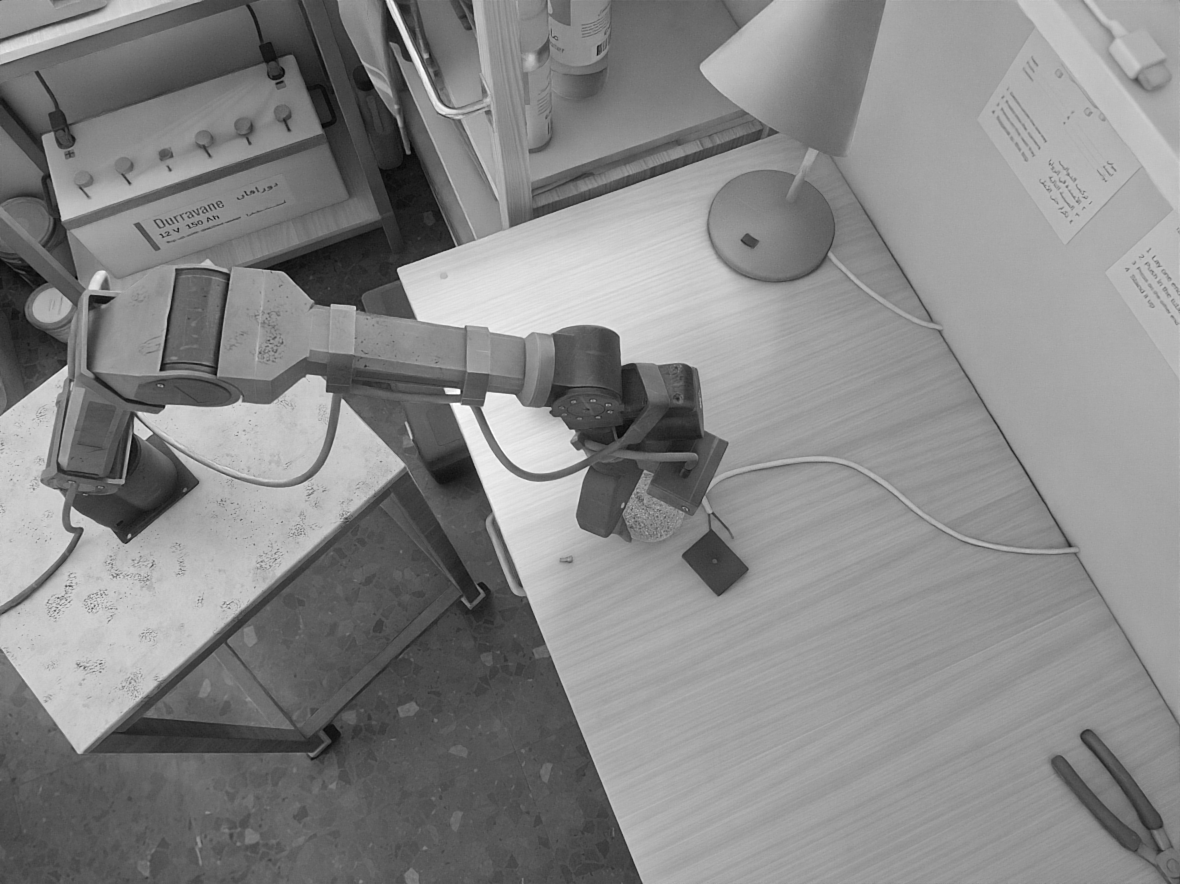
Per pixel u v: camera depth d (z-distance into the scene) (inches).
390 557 70.04
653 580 35.57
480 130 44.00
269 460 36.13
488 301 39.83
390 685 66.69
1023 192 31.33
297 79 67.80
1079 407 32.74
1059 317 31.98
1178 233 25.79
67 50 49.05
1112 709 33.94
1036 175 30.37
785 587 35.50
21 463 36.01
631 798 32.77
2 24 46.69
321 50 56.12
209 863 62.38
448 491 71.93
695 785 32.94
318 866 62.38
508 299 39.88
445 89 60.99
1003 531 36.35
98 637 33.64
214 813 63.51
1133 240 27.50
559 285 40.14
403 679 66.85
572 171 43.58
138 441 32.84
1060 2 16.43
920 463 37.34
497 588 69.26
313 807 63.72
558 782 64.43
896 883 31.83
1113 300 29.22
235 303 22.72
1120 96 15.85
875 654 34.62
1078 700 34.05
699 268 40.49
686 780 33.00
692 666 34.43
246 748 48.25
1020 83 29.46
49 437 36.41
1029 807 32.72
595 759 33.25
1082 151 28.06
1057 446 34.79
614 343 25.94
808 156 37.90
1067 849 32.23
